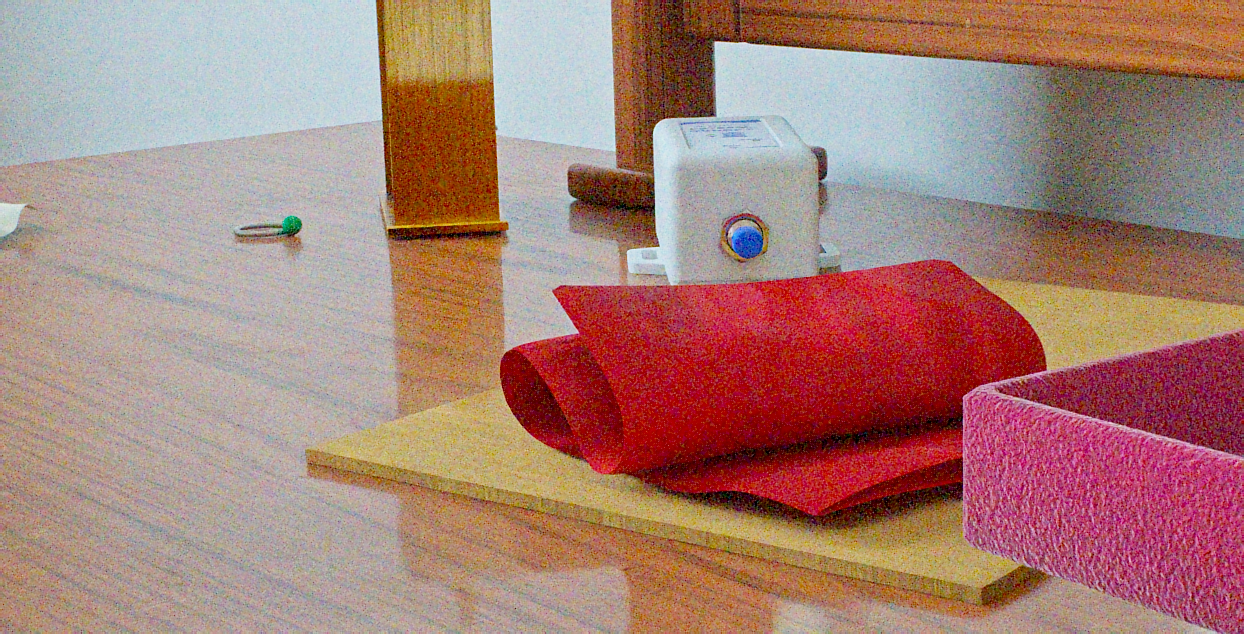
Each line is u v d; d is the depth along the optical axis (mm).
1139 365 310
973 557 396
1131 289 635
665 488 444
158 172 930
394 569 410
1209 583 263
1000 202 812
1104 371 306
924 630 370
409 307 642
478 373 559
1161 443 267
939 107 828
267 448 496
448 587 399
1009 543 291
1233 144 729
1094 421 277
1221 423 322
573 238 745
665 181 643
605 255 713
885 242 720
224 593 400
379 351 587
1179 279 647
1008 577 388
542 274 685
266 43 1205
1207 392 319
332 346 595
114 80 1354
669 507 432
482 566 410
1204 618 264
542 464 464
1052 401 301
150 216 817
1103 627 369
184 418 524
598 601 389
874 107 854
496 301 646
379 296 659
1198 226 745
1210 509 261
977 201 820
